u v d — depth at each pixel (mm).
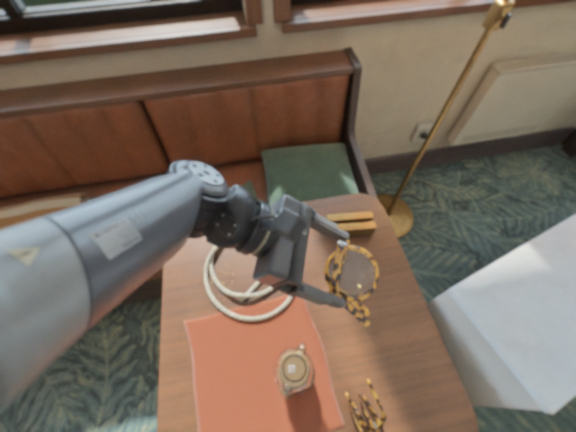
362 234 749
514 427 1132
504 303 589
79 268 145
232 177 1236
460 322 626
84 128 1005
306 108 1107
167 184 246
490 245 1549
